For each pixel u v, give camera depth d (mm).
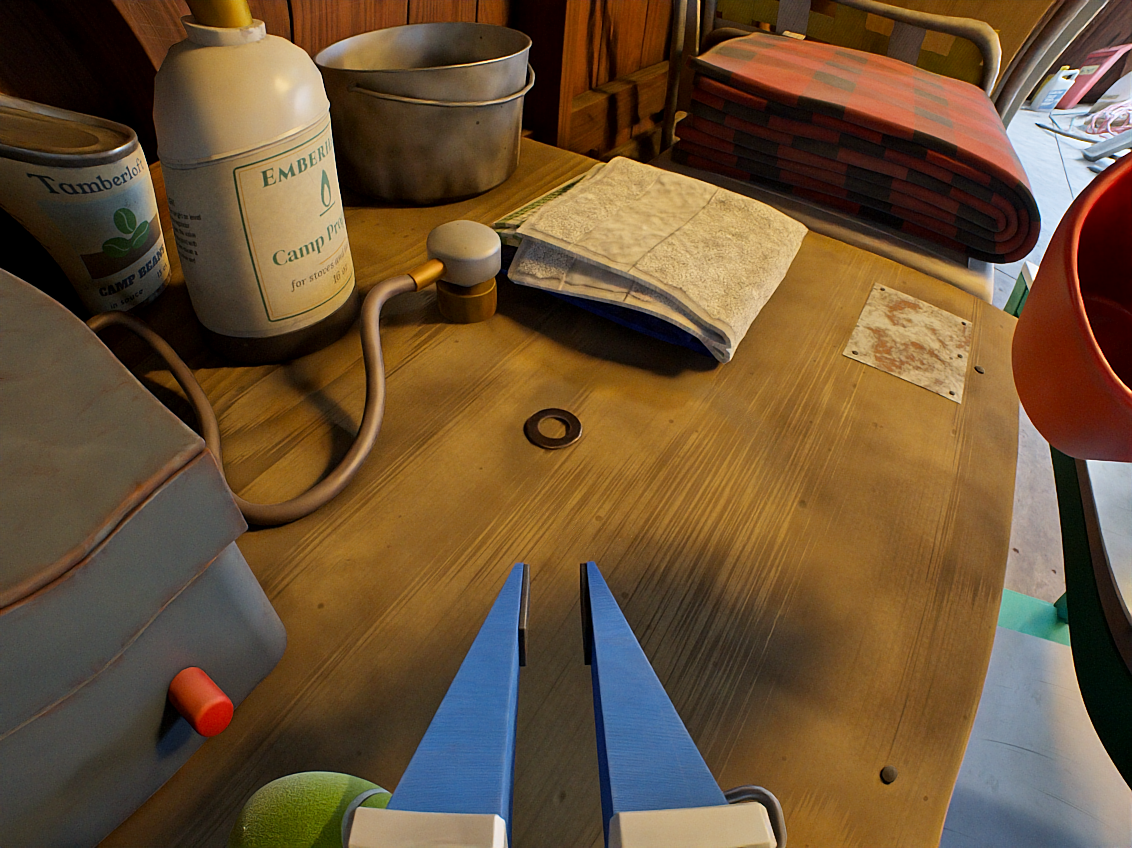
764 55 619
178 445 144
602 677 144
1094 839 623
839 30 921
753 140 574
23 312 175
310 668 234
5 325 170
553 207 416
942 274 534
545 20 841
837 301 447
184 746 180
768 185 606
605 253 384
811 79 576
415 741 220
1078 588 373
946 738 231
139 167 330
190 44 244
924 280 483
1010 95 777
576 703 235
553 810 208
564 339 389
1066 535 418
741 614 267
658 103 1323
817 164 564
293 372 348
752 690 244
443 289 381
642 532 292
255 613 196
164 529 145
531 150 585
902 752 227
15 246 358
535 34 863
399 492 297
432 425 329
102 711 144
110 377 158
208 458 150
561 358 376
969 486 331
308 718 221
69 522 123
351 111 432
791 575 283
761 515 305
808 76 581
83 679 133
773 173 590
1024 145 3956
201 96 240
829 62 669
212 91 240
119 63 411
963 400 382
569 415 340
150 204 352
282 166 280
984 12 960
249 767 202
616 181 452
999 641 792
